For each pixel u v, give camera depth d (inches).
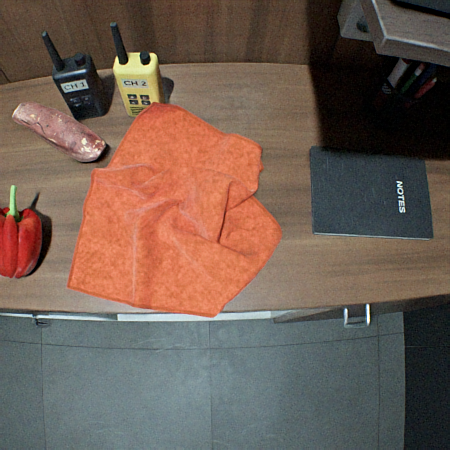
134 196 20.85
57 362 52.08
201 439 49.77
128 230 20.36
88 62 18.14
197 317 50.20
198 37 21.17
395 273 20.14
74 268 19.96
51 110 20.84
